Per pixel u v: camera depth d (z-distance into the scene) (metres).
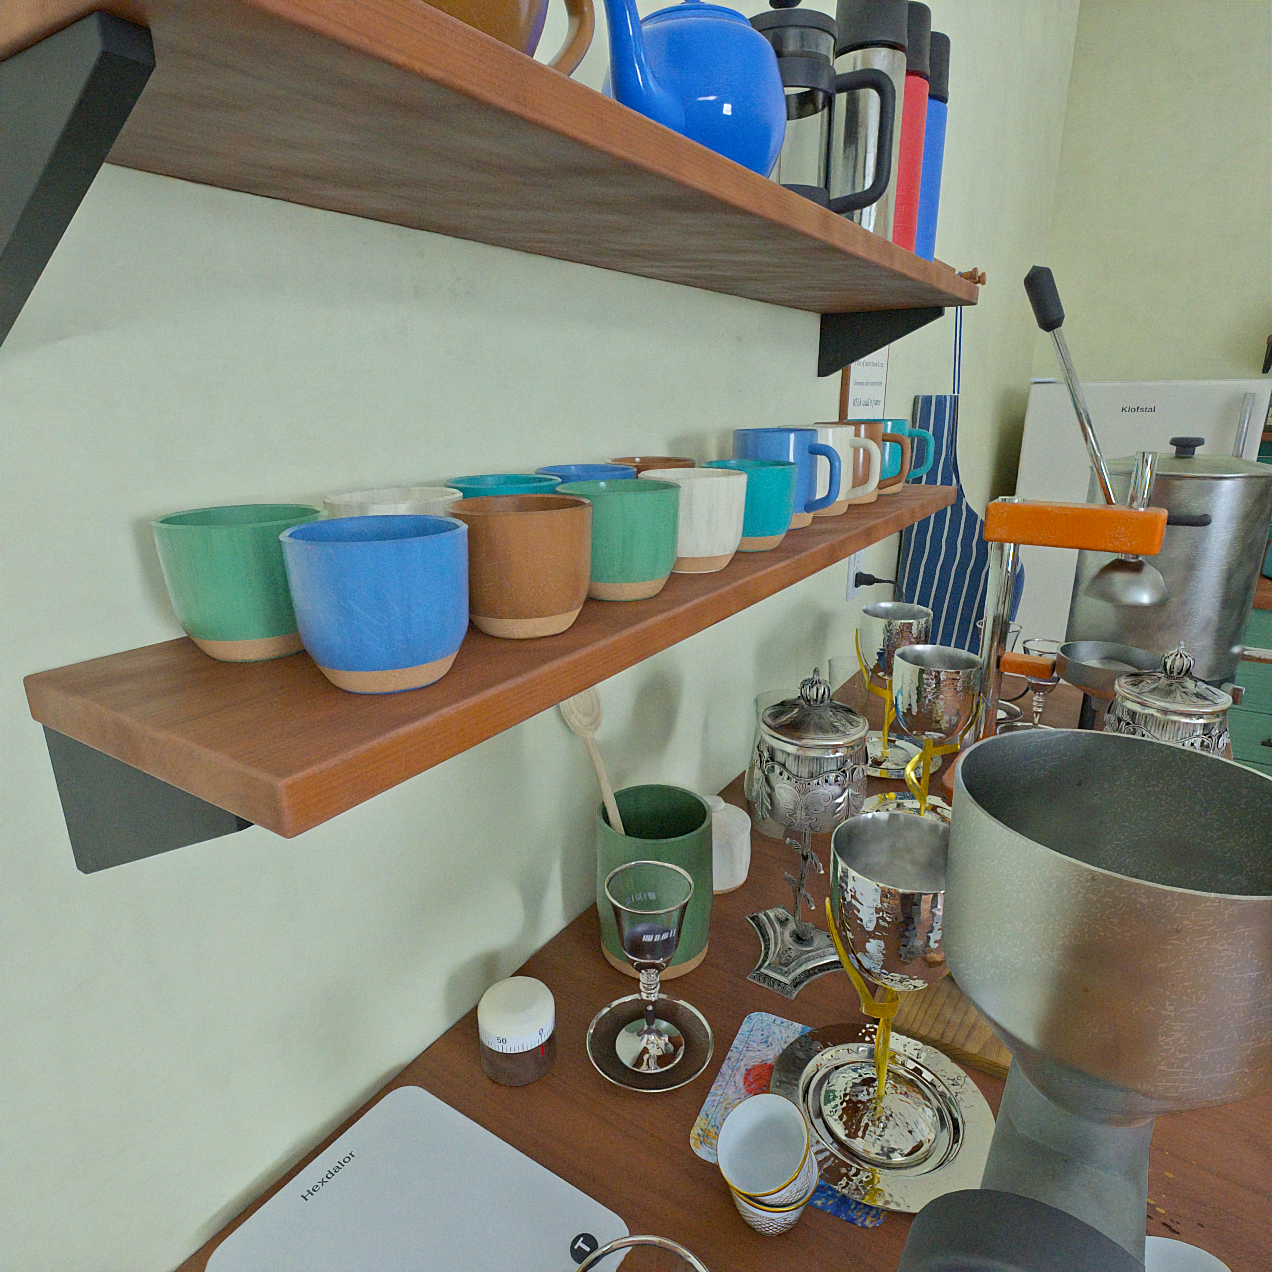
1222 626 1.116
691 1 0.551
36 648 0.391
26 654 0.388
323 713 0.336
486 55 0.304
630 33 0.491
